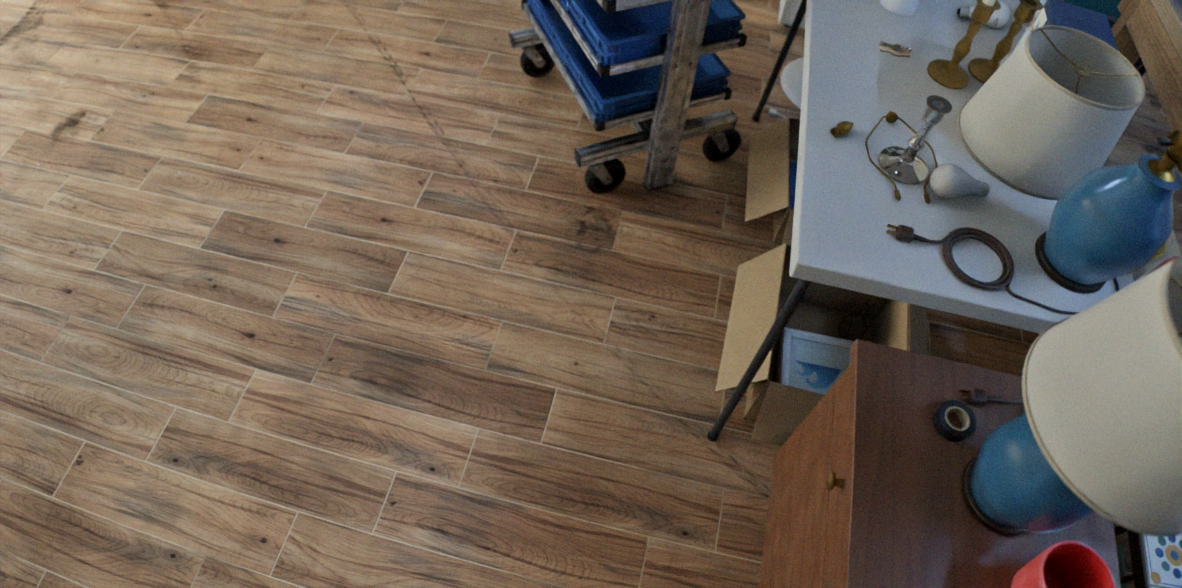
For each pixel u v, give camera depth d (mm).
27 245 1857
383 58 2357
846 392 1113
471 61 2360
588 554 1457
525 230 1947
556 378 1692
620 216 1989
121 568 1385
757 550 1473
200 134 2125
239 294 1792
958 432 959
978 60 1278
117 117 2163
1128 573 1445
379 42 2408
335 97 2237
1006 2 1435
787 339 1711
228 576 1394
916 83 1246
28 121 2148
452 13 2517
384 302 1796
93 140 2101
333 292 1807
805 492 1207
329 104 2217
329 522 1471
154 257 1849
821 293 1788
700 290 1854
